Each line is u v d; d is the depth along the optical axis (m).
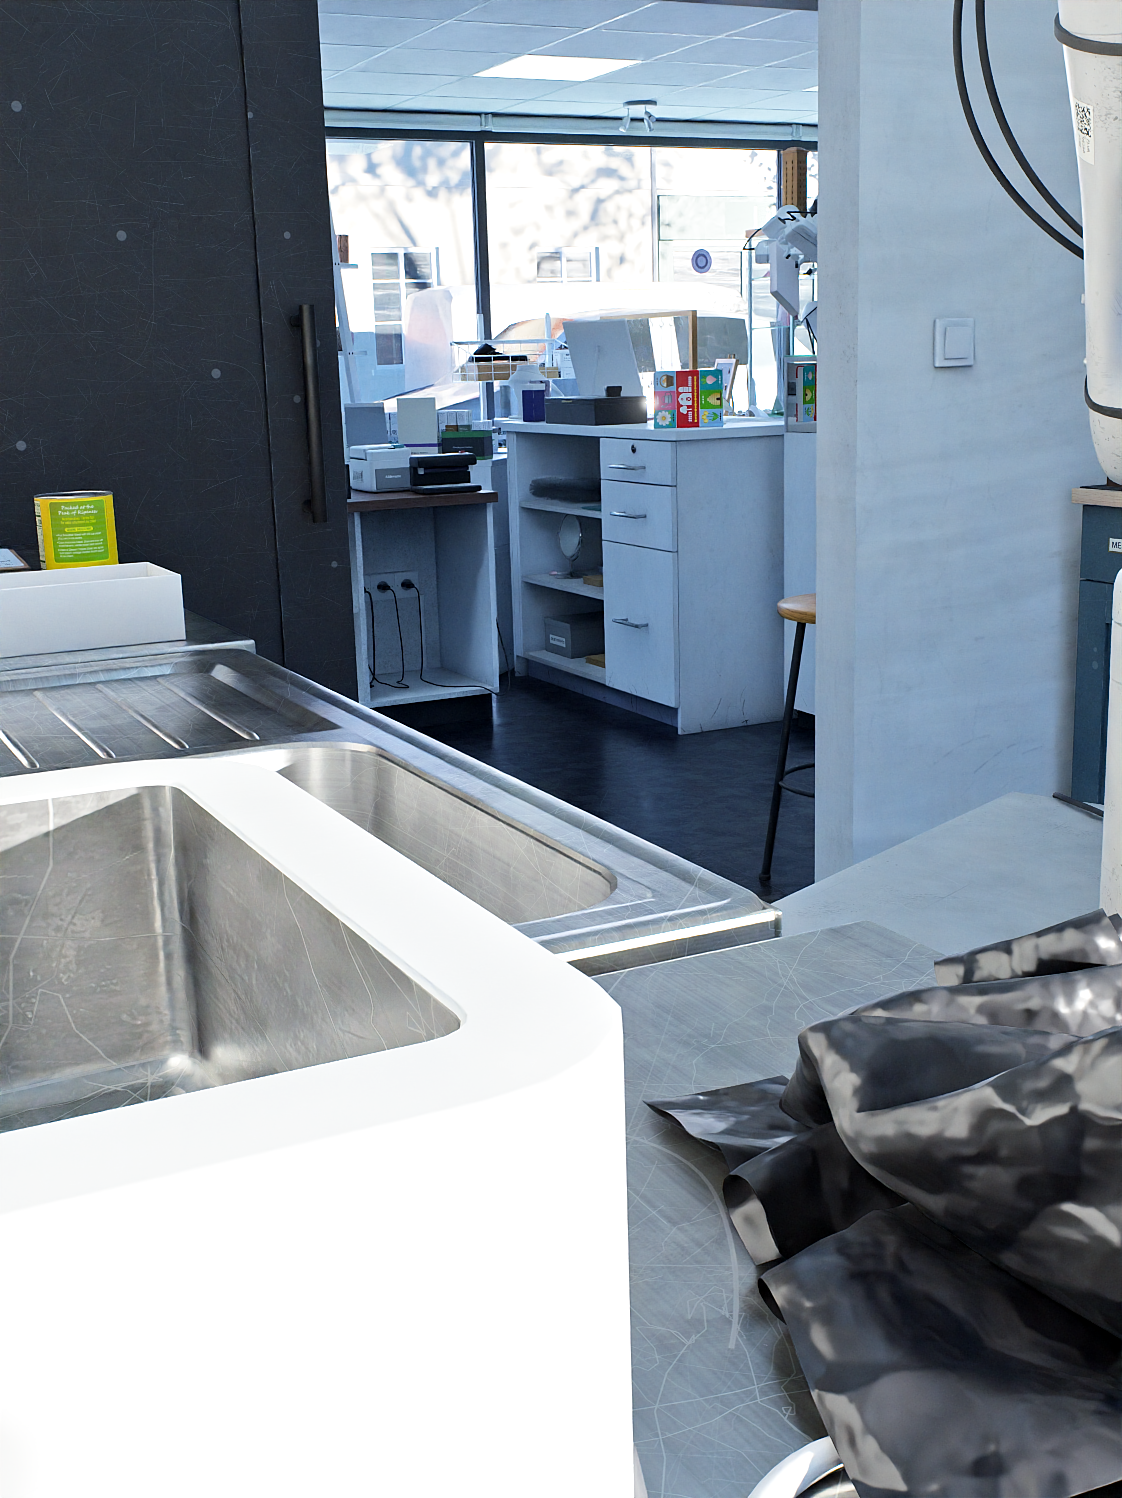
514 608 6.085
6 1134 0.199
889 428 2.968
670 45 7.193
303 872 0.299
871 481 2.972
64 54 2.216
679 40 7.084
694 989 0.609
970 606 3.124
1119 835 0.898
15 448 2.284
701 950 0.686
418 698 5.280
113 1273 0.187
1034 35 2.943
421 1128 0.200
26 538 2.312
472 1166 0.205
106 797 0.367
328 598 2.511
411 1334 0.205
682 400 5.025
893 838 3.149
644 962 0.675
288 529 2.464
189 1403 0.194
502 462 6.087
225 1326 0.194
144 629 1.408
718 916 0.688
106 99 2.250
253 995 0.332
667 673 5.113
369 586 5.555
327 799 1.033
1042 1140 0.360
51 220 2.248
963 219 2.952
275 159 2.354
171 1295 0.190
